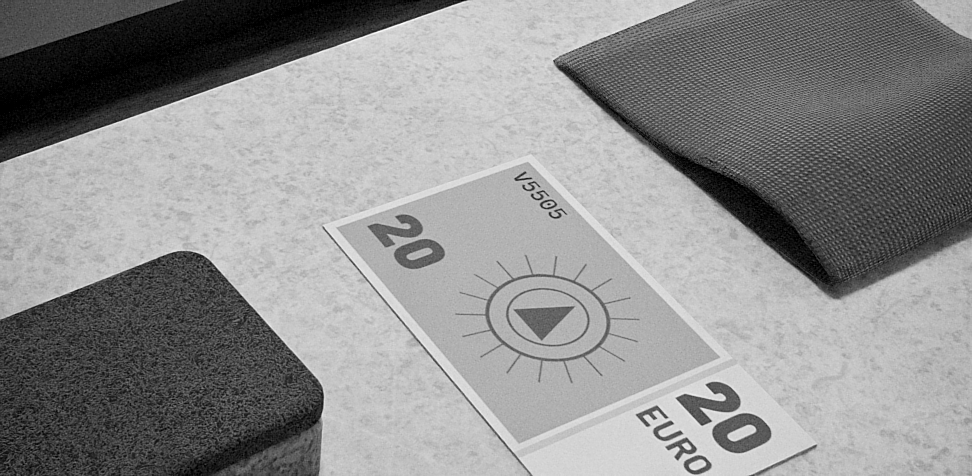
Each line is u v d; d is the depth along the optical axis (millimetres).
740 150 562
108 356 448
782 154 556
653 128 580
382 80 594
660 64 604
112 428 431
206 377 446
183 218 535
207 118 570
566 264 535
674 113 584
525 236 543
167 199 541
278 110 577
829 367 517
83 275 514
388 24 2166
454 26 620
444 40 613
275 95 582
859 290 542
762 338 523
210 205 541
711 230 555
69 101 2001
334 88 588
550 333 514
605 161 574
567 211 553
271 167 556
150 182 546
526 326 515
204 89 2041
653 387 502
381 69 598
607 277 533
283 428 440
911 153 559
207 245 528
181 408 438
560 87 600
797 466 488
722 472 482
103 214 533
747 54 612
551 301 523
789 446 491
